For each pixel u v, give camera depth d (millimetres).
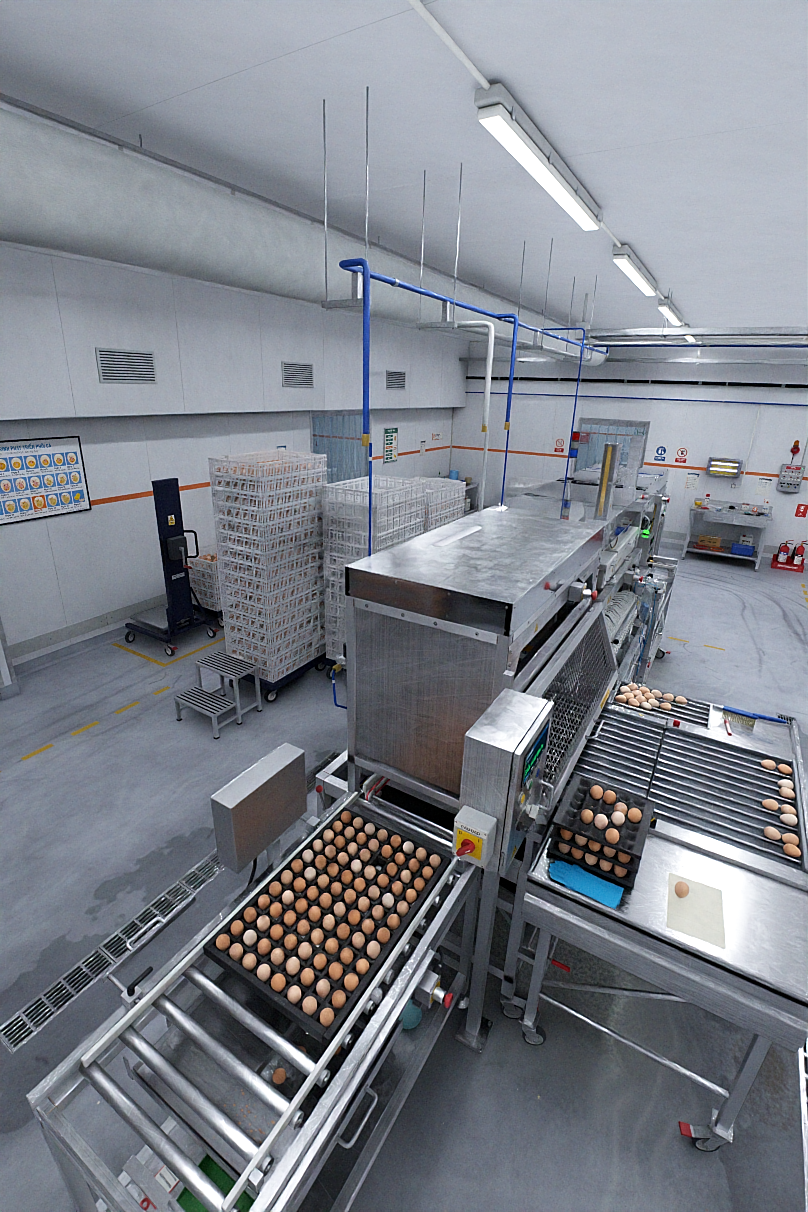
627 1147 1964
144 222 2114
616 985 2541
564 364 10093
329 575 4839
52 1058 2179
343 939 1752
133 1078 1558
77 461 5127
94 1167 1270
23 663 5089
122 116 2040
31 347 4343
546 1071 2200
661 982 1678
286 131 2155
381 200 2940
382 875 1951
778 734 2660
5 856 3132
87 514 5331
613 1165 1914
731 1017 1586
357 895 1906
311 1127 1312
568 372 10098
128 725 4403
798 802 2155
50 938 2672
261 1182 1199
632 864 1787
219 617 6127
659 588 4278
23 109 1840
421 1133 1997
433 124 2067
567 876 1833
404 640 2065
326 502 4663
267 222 2624
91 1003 2392
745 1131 2008
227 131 2161
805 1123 2031
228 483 4328
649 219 3087
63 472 5038
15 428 4629
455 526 2755
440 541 2446
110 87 1833
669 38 1496
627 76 1695
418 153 2332
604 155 2281
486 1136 1992
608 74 1689
